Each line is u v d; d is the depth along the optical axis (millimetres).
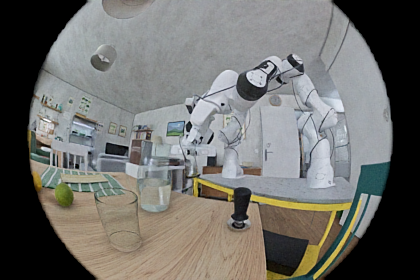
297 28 601
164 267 64
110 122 2789
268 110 2065
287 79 463
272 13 550
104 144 2571
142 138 3112
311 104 377
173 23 823
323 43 564
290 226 819
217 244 135
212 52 1352
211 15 742
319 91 1620
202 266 79
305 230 616
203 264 83
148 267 54
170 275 51
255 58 1362
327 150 309
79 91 1471
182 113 2975
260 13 606
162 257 84
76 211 67
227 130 826
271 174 1800
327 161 299
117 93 2254
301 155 3080
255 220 215
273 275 163
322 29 364
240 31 938
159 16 673
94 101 2104
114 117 2952
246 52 1280
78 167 1375
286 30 713
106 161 800
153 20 709
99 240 52
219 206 321
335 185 241
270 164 1845
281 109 2011
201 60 1525
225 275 60
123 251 63
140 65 1488
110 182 337
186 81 2088
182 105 3042
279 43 962
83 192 153
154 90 2359
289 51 1030
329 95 1576
